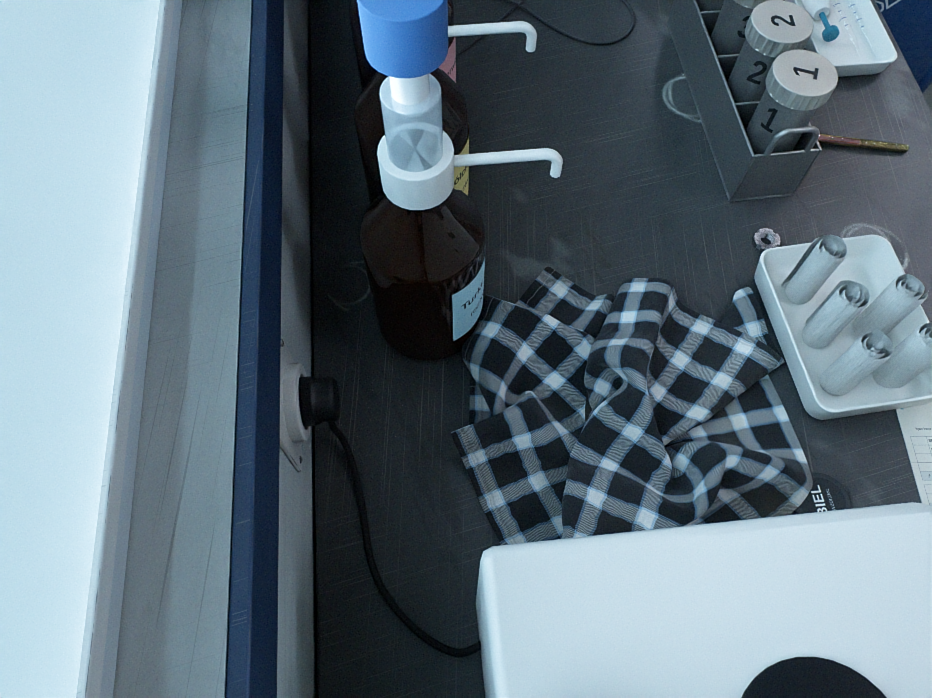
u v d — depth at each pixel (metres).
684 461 0.617
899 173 0.783
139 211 0.397
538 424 0.619
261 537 0.399
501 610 0.395
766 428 0.652
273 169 0.527
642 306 0.668
